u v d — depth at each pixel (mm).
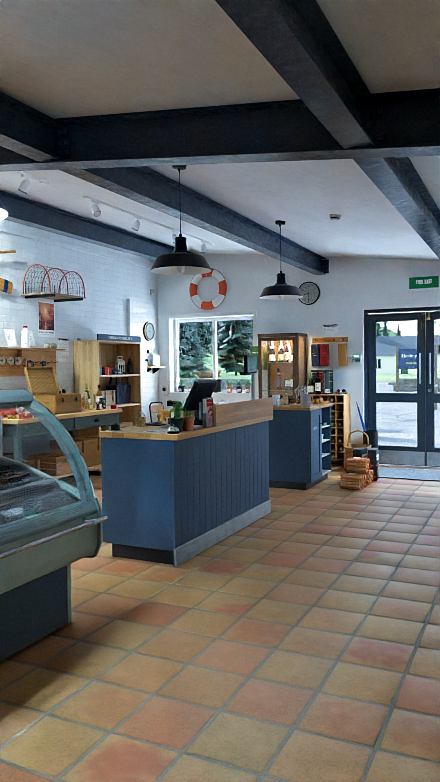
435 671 2861
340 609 3602
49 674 2874
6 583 2739
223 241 8332
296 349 8750
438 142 3011
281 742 2337
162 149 3644
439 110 3005
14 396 3347
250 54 2768
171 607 3657
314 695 2669
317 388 8732
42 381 7301
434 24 2379
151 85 3220
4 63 3106
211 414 4884
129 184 4678
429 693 2671
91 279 8580
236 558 4577
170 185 5211
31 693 2707
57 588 3337
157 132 3655
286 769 2179
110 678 2831
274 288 6424
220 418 4962
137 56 2891
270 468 7221
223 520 5110
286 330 9216
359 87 2934
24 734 2405
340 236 7161
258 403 5656
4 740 2367
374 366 8785
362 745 2314
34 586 3182
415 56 2650
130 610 3625
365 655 3027
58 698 2663
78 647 3149
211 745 2322
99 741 2358
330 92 2480
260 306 9375
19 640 3090
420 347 8517
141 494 4514
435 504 6262
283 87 3096
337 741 2337
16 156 4101
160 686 2758
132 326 9376
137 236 8344
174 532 4410
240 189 5314
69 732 2415
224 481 5125
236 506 5336
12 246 7269
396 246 7505
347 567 4351
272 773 2158
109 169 4455
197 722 2472
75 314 8280
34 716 2528
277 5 2093
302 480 7064
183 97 3346
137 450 4517
